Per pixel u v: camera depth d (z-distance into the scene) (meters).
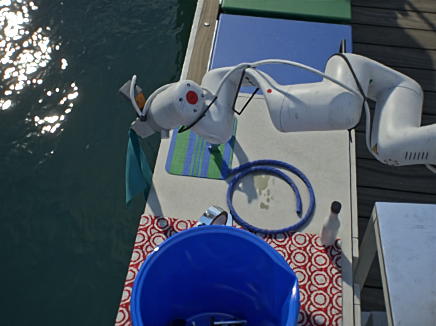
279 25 2.021
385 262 1.375
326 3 2.102
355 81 1.061
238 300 1.181
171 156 1.500
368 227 1.544
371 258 1.610
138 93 1.262
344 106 1.042
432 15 3.187
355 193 1.449
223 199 1.422
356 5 3.231
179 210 1.401
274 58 1.917
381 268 1.407
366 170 2.523
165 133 1.223
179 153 1.506
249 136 1.548
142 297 0.985
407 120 1.064
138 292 0.970
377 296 2.163
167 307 1.135
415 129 1.036
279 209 1.407
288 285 1.017
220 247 1.076
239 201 1.420
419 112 1.094
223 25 2.016
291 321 0.943
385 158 1.060
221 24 2.019
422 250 1.396
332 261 1.318
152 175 1.535
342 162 1.499
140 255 1.317
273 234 1.359
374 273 2.220
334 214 1.265
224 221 1.324
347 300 1.266
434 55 2.987
